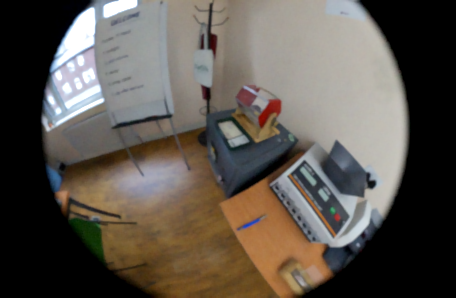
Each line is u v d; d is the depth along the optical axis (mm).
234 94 1240
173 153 1361
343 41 180
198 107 1563
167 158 1284
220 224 761
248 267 401
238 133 569
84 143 684
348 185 162
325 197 210
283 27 420
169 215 752
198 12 690
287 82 580
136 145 1351
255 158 461
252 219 299
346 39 162
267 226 273
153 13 355
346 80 250
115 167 972
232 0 627
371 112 168
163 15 401
